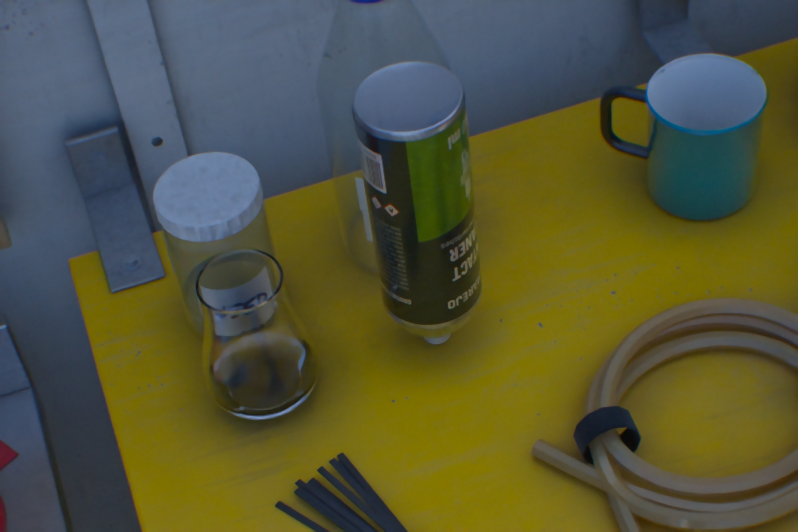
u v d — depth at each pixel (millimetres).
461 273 1008
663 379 1044
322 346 1095
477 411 1044
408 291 1013
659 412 1027
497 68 1270
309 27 1187
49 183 1216
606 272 1109
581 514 984
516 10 1235
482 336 1085
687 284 1094
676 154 1089
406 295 1016
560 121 1212
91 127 1191
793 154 1162
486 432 1033
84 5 1116
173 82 1185
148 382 1092
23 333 1317
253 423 1059
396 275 1006
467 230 989
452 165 941
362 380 1072
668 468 999
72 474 1459
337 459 1032
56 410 1394
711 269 1100
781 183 1145
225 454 1045
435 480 1013
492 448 1024
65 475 1457
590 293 1099
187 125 1217
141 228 1185
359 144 944
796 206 1129
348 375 1076
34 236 1248
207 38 1166
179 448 1052
